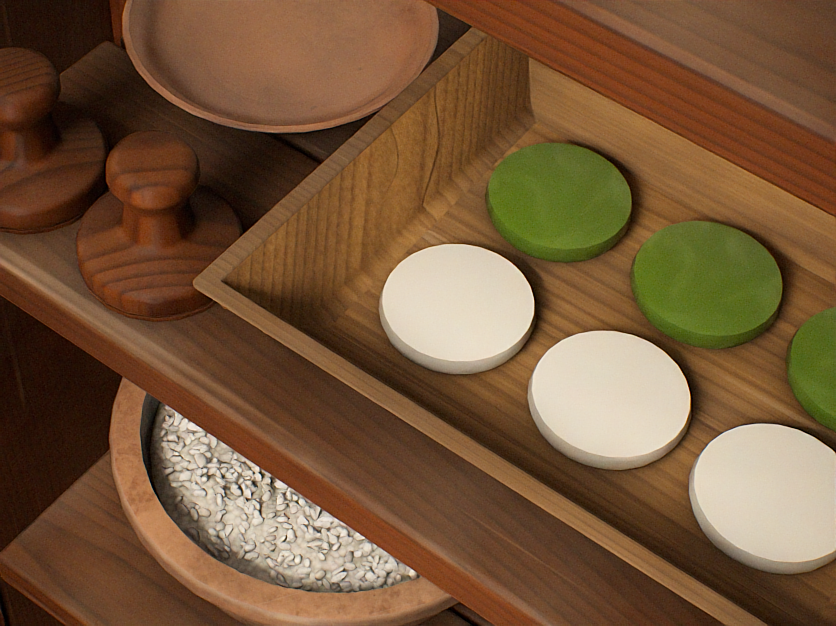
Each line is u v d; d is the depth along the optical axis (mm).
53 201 723
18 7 867
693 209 749
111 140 769
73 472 1166
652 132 759
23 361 1042
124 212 698
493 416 673
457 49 752
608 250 730
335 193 702
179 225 697
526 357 693
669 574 591
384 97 756
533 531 652
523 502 660
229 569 858
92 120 754
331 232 702
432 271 705
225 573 857
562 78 774
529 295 701
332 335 693
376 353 690
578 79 435
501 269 708
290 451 669
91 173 734
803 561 629
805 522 638
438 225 735
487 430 668
